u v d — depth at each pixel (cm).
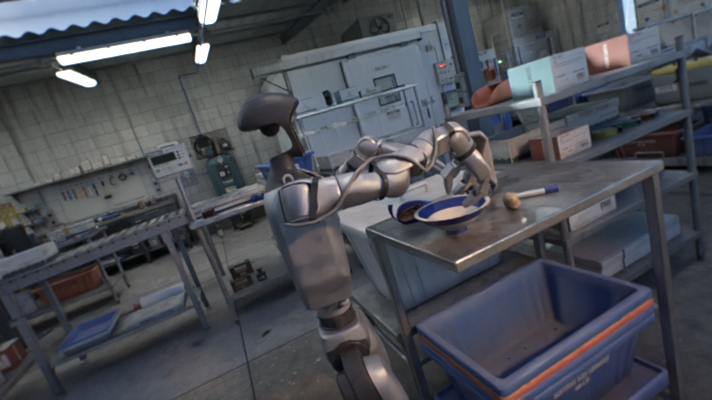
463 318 131.3
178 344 273.4
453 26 275.5
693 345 142.2
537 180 118.3
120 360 275.9
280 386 190.8
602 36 743.0
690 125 174.1
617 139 155.6
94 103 590.3
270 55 687.4
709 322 150.7
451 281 153.4
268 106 72.4
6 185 557.7
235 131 676.4
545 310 143.1
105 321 289.3
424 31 567.2
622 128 164.7
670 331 114.4
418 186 159.2
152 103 621.4
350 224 144.4
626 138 156.8
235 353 236.5
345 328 83.0
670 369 118.9
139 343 296.0
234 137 676.8
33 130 563.9
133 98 610.2
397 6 776.6
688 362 135.7
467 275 156.5
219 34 540.2
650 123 166.4
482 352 133.0
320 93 513.8
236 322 275.0
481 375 96.6
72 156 585.8
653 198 104.9
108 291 490.0
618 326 105.1
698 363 134.1
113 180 609.1
